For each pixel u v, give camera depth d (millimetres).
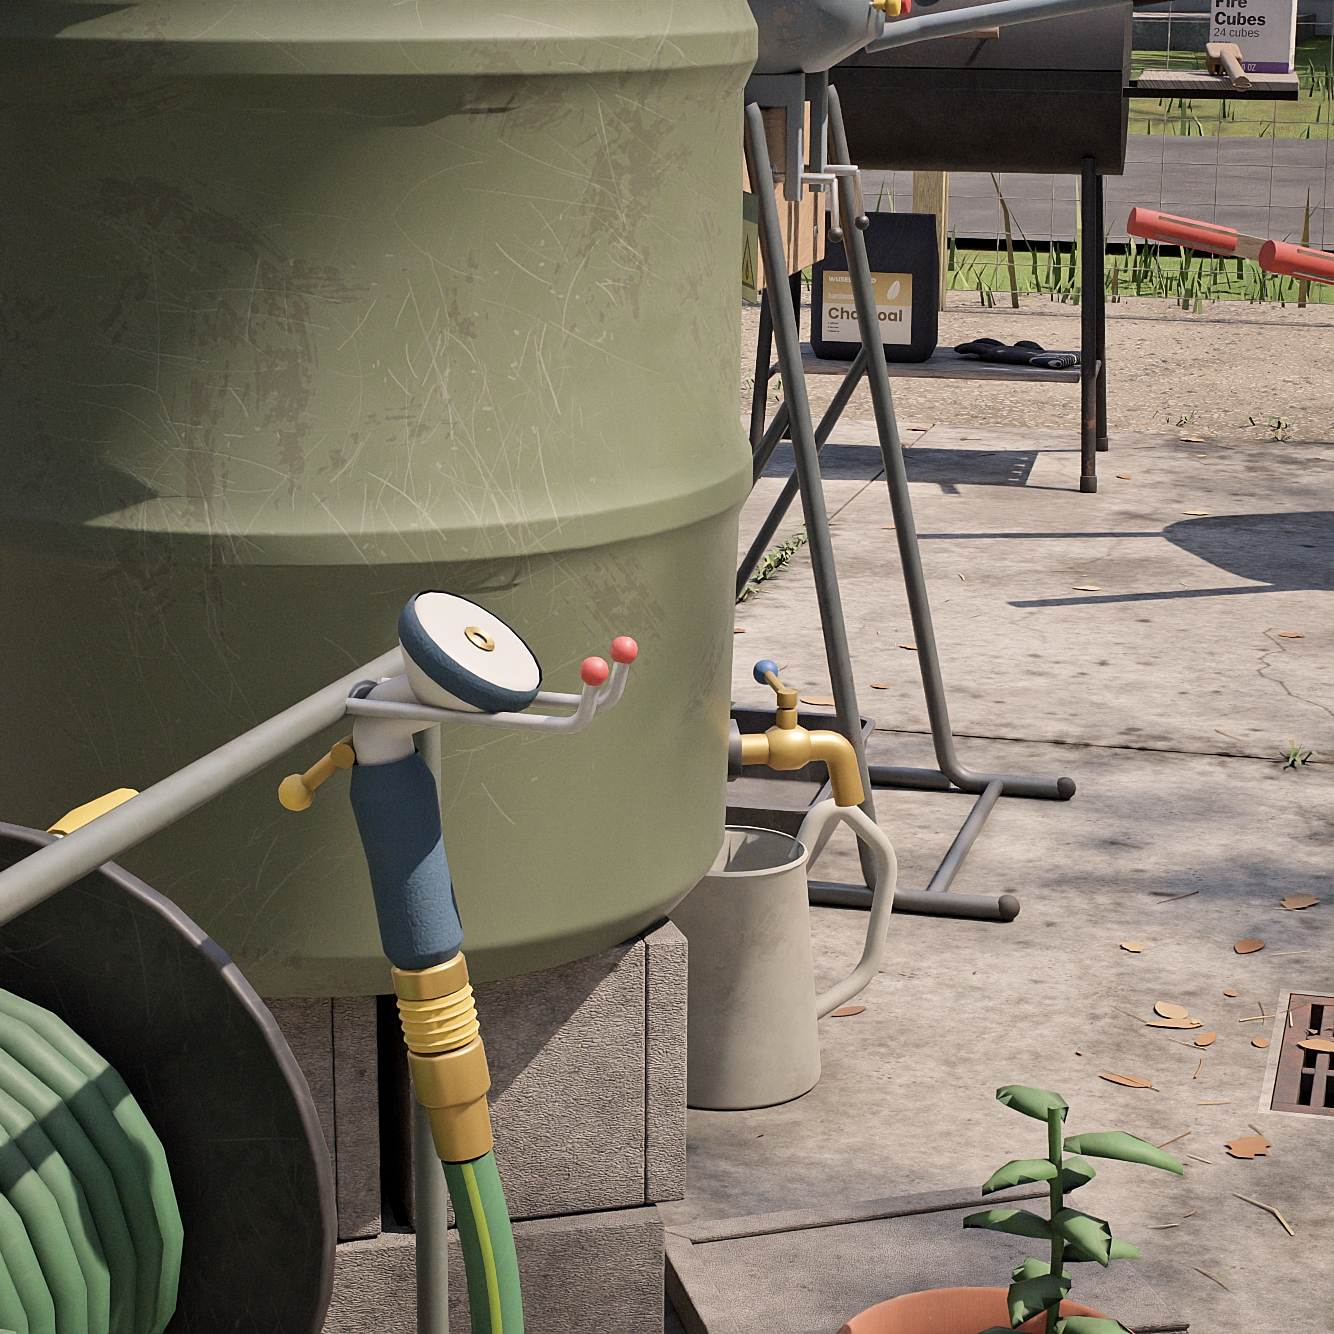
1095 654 4407
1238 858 3438
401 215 1729
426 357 1754
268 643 1783
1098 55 5520
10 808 1884
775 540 5217
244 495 1759
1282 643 4482
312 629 1780
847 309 5832
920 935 3169
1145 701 4139
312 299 1731
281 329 1735
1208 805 3647
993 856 3442
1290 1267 2382
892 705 4110
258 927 1834
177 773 1091
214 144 1709
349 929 1837
